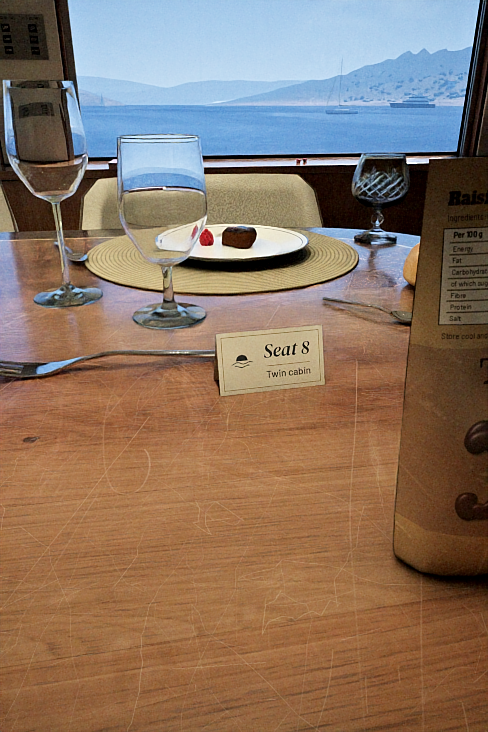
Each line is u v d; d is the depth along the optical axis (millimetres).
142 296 607
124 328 521
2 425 364
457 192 186
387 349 476
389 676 204
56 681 202
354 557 258
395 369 440
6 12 2138
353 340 494
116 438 349
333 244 819
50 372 427
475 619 227
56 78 2259
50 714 191
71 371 437
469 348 202
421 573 249
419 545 238
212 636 219
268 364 405
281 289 625
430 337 203
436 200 186
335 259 740
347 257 749
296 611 230
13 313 558
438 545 234
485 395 207
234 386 401
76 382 420
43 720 190
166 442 345
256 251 752
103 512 286
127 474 315
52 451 336
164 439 348
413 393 214
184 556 258
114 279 656
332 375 430
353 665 208
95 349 476
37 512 286
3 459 329
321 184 2429
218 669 207
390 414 376
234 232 763
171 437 350
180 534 271
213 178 1083
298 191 1075
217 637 219
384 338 498
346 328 520
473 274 195
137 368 442
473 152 2720
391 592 239
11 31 2161
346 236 882
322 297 604
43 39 2190
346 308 571
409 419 220
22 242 845
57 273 690
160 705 194
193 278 659
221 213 1098
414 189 2516
